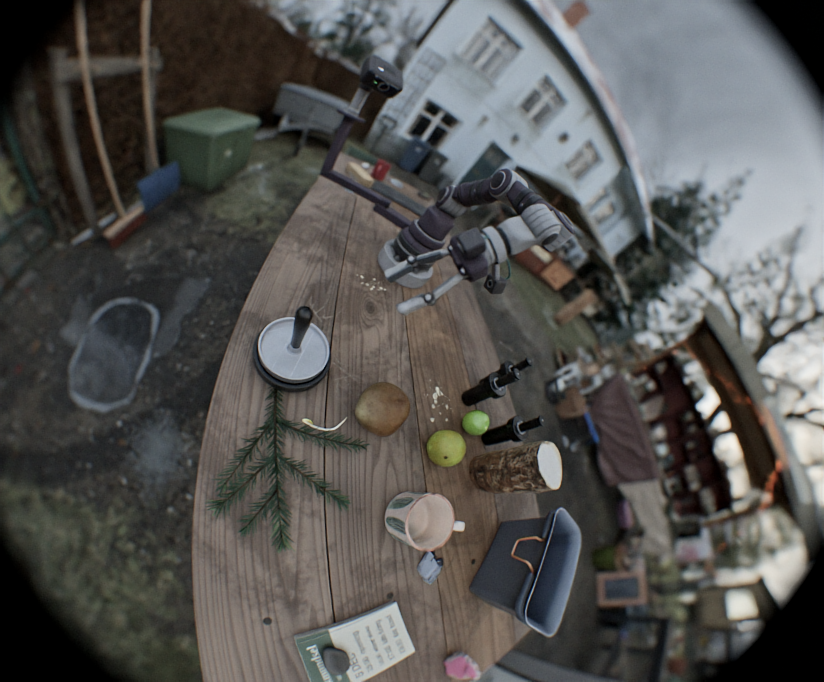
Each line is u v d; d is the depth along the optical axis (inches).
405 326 20.88
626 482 60.04
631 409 70.82
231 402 9.61
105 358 17.68
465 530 11.83
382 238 28.04
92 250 20.10
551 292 238.72
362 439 12.75
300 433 10.56
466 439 16.97
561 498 57.04
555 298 232.67
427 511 11.34
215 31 22.19
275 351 11.77
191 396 26.06
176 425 22.18
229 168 53.44
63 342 12.03
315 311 16.30
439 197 19.27
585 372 93.04
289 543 7.02
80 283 16.87
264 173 70.68
